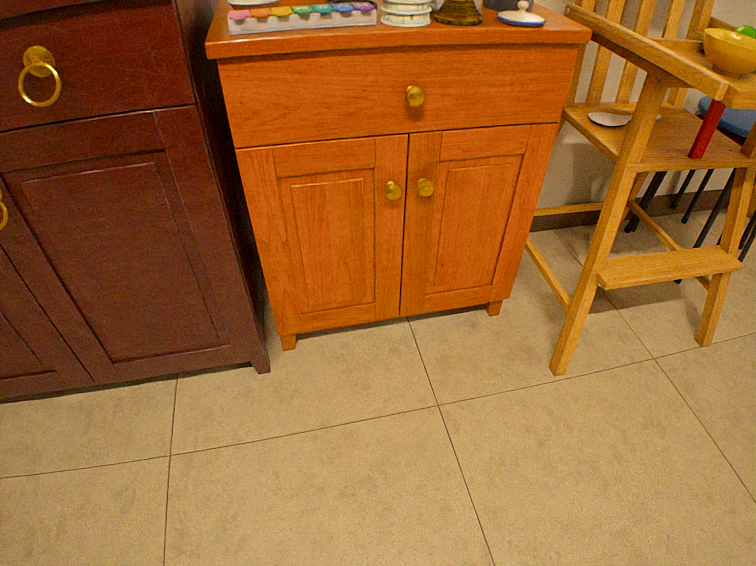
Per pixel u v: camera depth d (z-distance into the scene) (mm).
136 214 710
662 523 849
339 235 911
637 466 940
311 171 796
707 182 1476
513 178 919
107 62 547
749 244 1353
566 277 1379
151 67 566
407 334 1200
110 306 822
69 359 884
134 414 1004
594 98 1057
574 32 713
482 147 844
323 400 1049
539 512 871
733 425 1008
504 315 1258
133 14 518
